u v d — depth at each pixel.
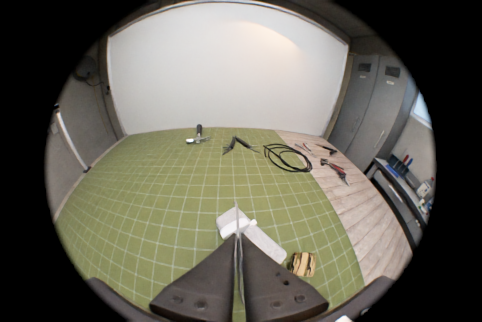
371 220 0.196
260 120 0.725
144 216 0.201
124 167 0.328
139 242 0.146
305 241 0.192
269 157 0.449
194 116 0.657
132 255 0.115
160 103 0.543
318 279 0.111
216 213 0.247
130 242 0.136
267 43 0.351
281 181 0.350
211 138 0.567
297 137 0.713
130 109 0.498
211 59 0.413
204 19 0.201
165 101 0.543
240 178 0.348
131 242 0.137
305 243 0.188
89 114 0.451
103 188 0.218
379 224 0.170
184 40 0.287
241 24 0.253
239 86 0.553
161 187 0.285
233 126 0.743
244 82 0.536
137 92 0.435
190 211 0.241
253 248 0.071
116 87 0.335
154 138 0.556
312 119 0.723
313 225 0.224
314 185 0.342
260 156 0.460
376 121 0.401
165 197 0.260
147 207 0.223
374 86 0.295
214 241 0.192
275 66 0.461
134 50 0.210
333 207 0.264
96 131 0.655
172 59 0.360
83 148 0.468
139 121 0.586
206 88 0.539
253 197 0.294
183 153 0.438
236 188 0.315
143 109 0.535
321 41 0.270
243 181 0.339
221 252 0.063
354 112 0.605
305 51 0.359
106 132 0.855
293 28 0.245
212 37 0.307
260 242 0.163
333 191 0.321
